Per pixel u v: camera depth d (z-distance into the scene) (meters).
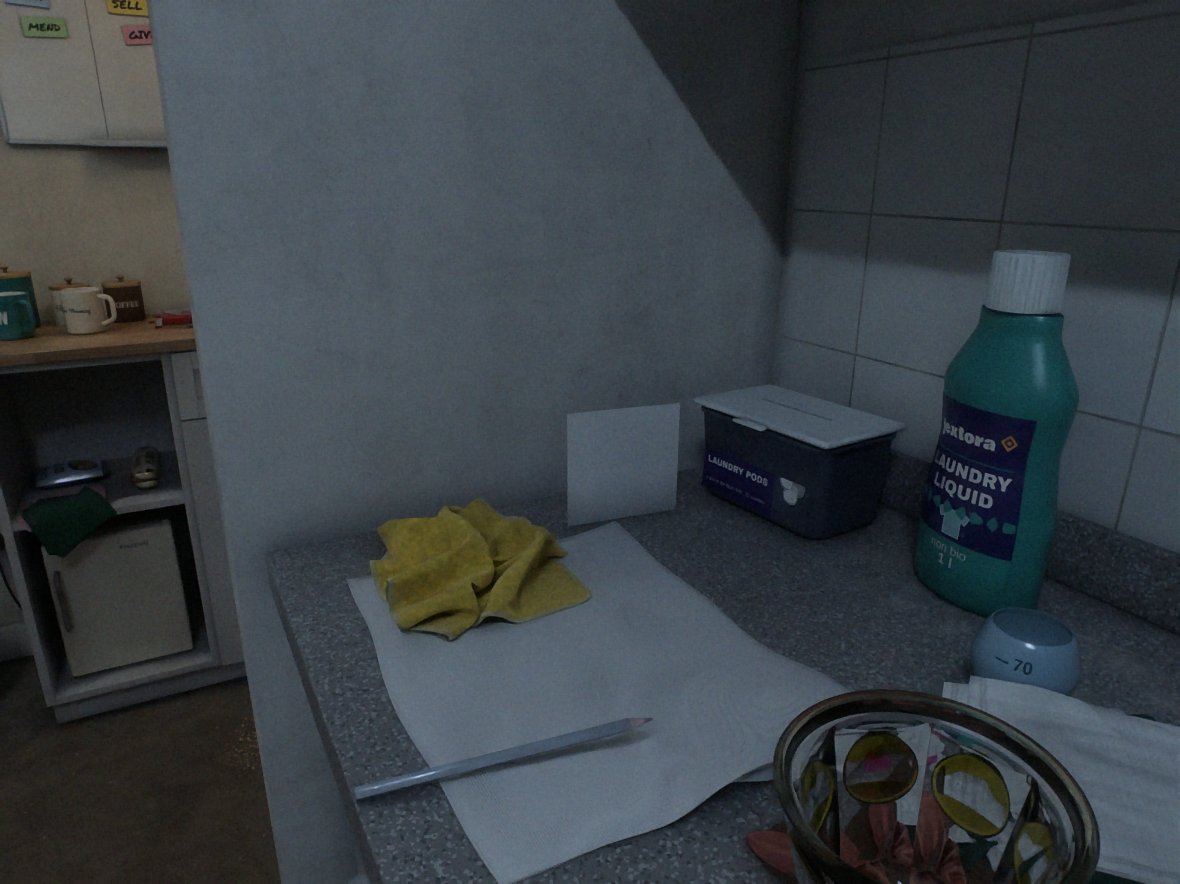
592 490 0.789
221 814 1.590
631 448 0.792
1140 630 0.610
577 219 0.807
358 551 0.733
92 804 1.610
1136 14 0.575
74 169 1.871
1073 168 0.631
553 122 0.765
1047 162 0.649
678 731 0.493
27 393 1.923
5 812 1.586
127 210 1.948
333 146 0.676
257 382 0.701
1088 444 0.654
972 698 0.497
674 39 0.801
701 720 0.500
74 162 1.867
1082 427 0.657
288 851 0.855
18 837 1.526
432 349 0.772
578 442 0.768
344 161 0.684
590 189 0.805
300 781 0.837
